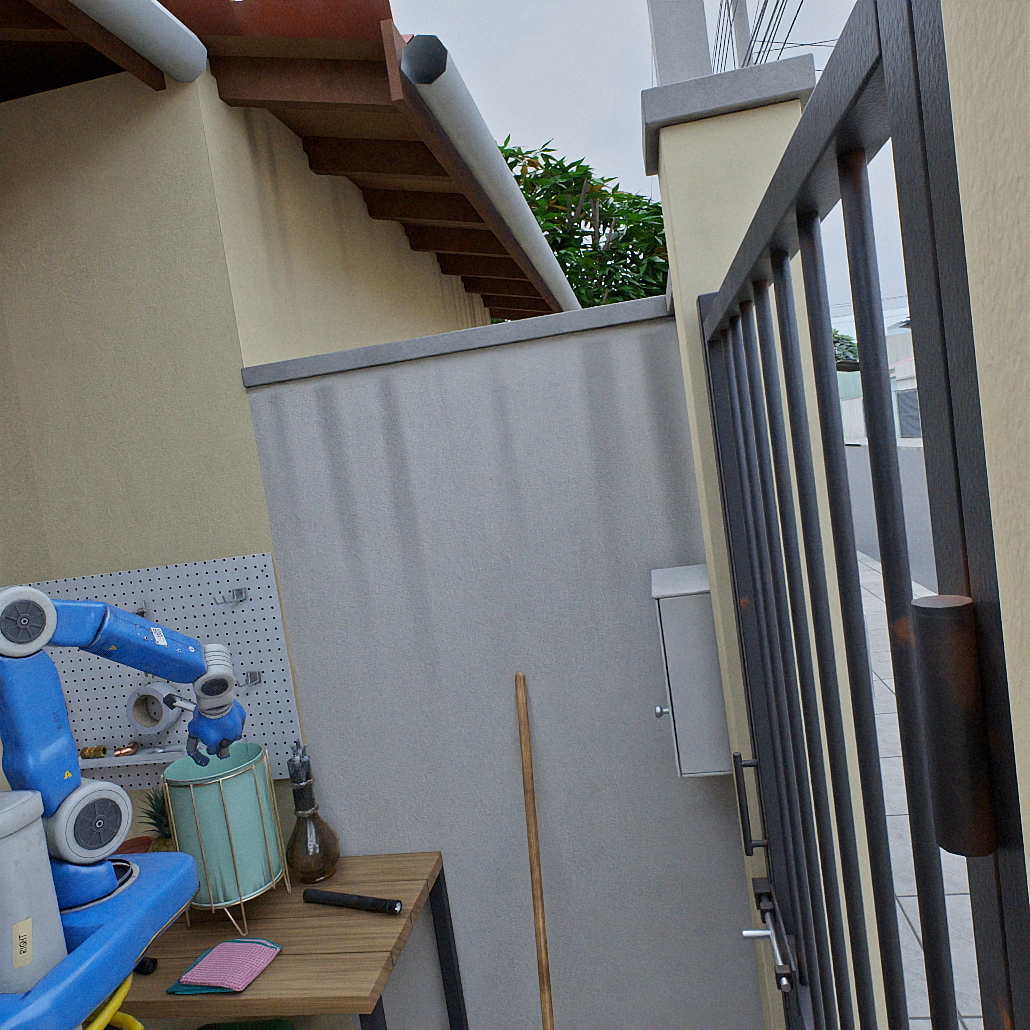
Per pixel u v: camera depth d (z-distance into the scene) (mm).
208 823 1631
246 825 1664
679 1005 1846
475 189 2495
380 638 1877
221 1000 1454
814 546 581
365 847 1937
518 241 3126
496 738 1855
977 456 228
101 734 2000
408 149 2373
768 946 1260
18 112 1896
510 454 1784
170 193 1854
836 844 1227
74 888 1116
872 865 499
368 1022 1432
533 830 1729
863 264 367
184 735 1962
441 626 1850
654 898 1831
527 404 1767
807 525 582
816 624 589
